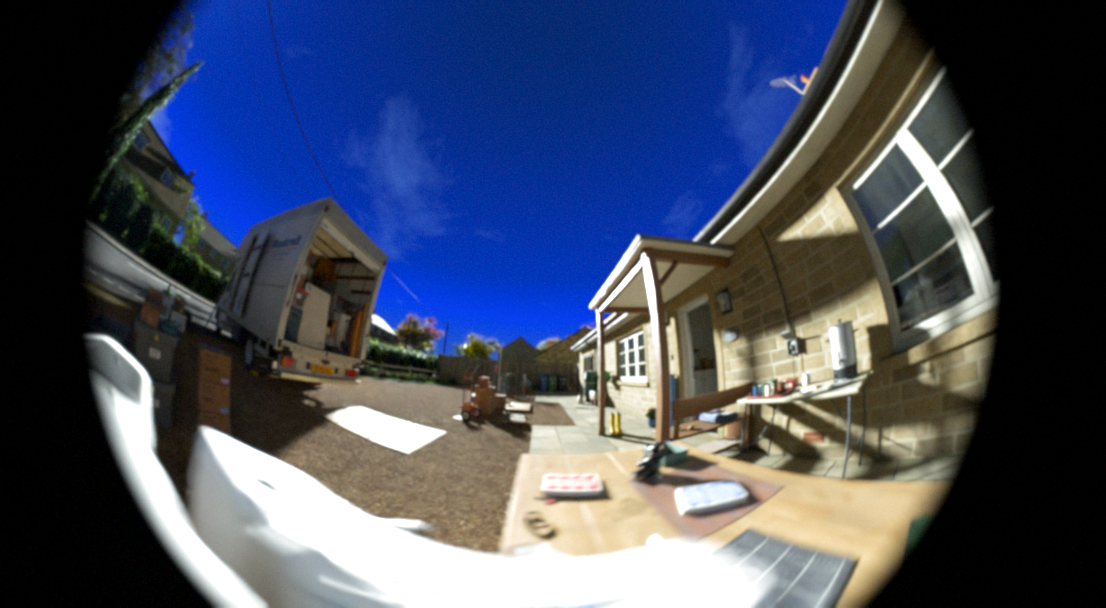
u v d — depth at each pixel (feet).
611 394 20.636
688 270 8.392
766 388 3.335
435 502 3.230
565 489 1.335
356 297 13.514
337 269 14.452
